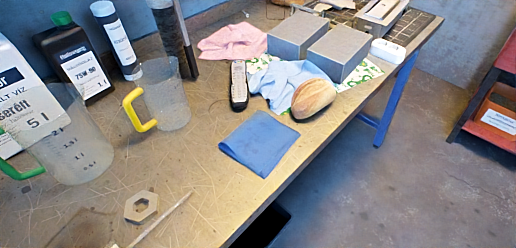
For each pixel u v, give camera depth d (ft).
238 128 2.411
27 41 2.413
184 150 2.324
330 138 2.533
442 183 5.481
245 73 2.865
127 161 2.239
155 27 3.234
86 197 2.022
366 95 2.836
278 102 2.661
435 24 3.866
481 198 5.277
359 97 2.814
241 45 3.395
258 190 2.088
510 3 5.871
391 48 3.302
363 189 5.357
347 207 5.100
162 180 2.129
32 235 1.832
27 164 2.201
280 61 3.081
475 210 5.111
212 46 3.299
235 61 3.049
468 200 5.244
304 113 2.479
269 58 3.234
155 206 1.932
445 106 6.975
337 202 5.163
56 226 1.875
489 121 5.548
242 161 2.235
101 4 2.441
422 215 5.025
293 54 3.079
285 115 2.622
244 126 2.416
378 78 3.028
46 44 2.164
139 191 2.062
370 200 5.204
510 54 4.501
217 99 2.752
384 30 3.528
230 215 1.952
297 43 2.986
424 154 5.952
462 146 6.120
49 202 1.990
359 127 6.440
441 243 4.697
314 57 2.918
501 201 5.244
